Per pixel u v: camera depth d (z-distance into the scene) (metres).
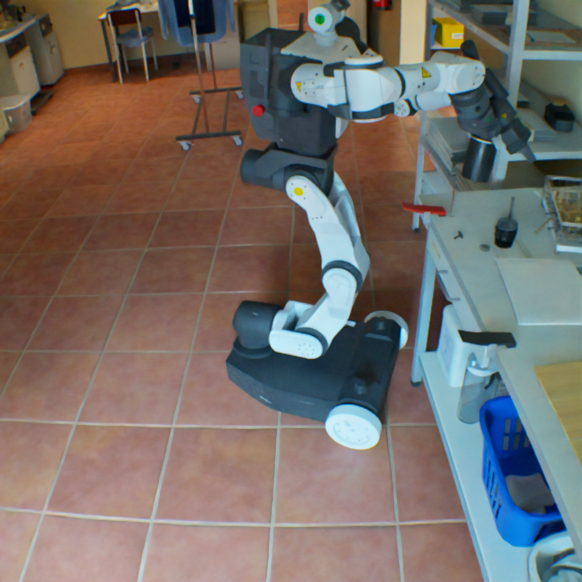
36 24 5.523
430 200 1.733
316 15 1.348
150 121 4.795
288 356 2.187
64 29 6.006
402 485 1.887
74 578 1.637
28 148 4.546
